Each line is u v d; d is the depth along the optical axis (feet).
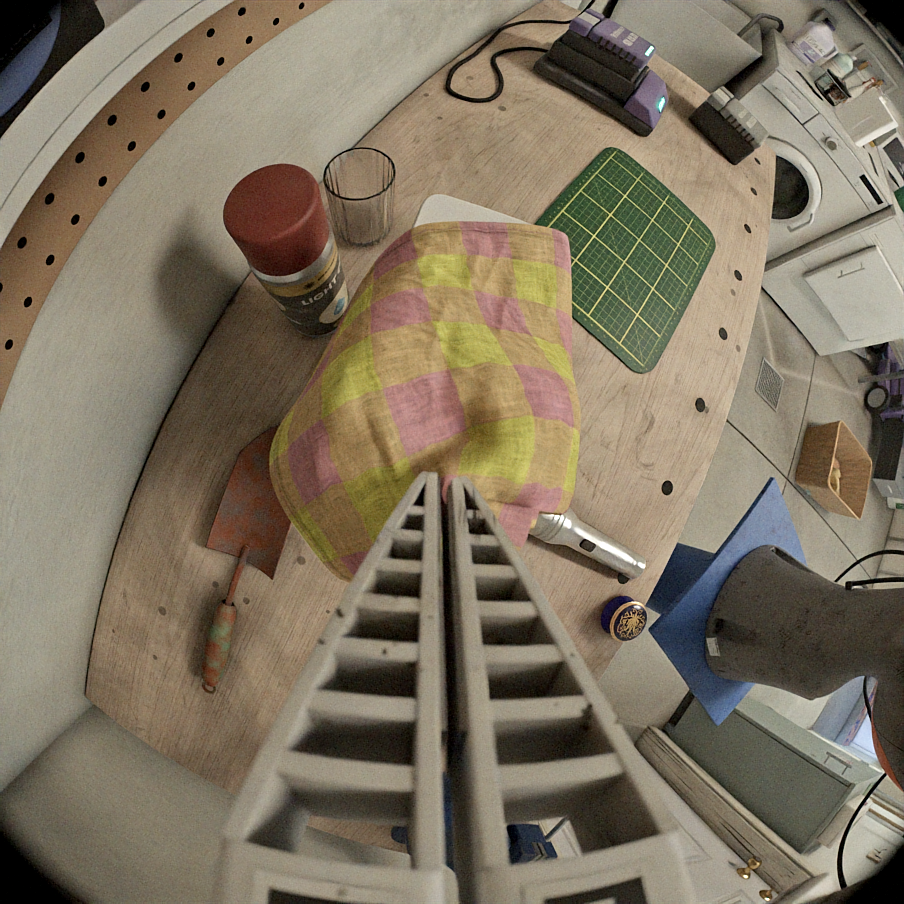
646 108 1.327
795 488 5.273
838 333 4.598
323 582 1.261
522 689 0.201
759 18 1.993
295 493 0.450
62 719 0.859
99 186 0.407
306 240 0.698
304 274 0.810
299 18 0.491
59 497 0.743
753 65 2.525
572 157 1.439
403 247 0.556
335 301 1.061
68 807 0.544
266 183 0.624
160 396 1.102
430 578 0.243
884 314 3.419
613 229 1.446
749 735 3.387
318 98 0.889
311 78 0.786
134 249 0.662
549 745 0.173
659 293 1.473
